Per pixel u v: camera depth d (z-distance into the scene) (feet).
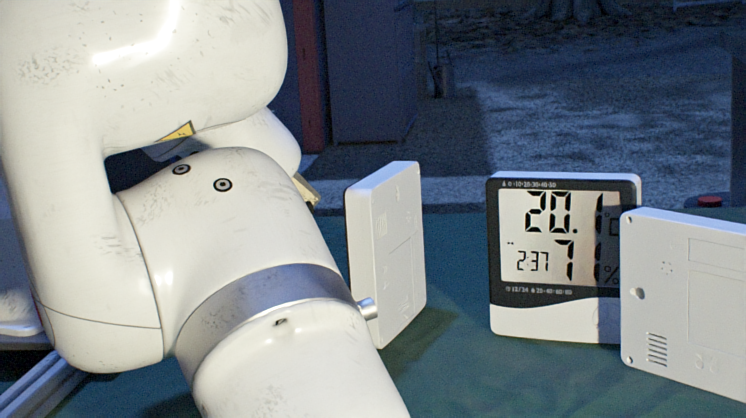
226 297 1.435
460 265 3.022
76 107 1.369
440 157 20.168
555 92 27.338
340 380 1.404
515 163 19.236
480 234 3.323
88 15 1.362
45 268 1.432
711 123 21.896
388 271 2.448
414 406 2.129
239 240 1.481
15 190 1.412
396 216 2.484
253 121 1.936
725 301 2.044
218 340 1.415
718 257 2.036
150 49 1.386
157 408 2.193
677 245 2.103
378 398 1.407
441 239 3.294
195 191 1.531
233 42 1.436
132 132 1.440
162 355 1.536
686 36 38.824
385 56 21.325
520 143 20.985
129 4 1.377
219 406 1.415
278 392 1.389
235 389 1.408
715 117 22.510
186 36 1.401
